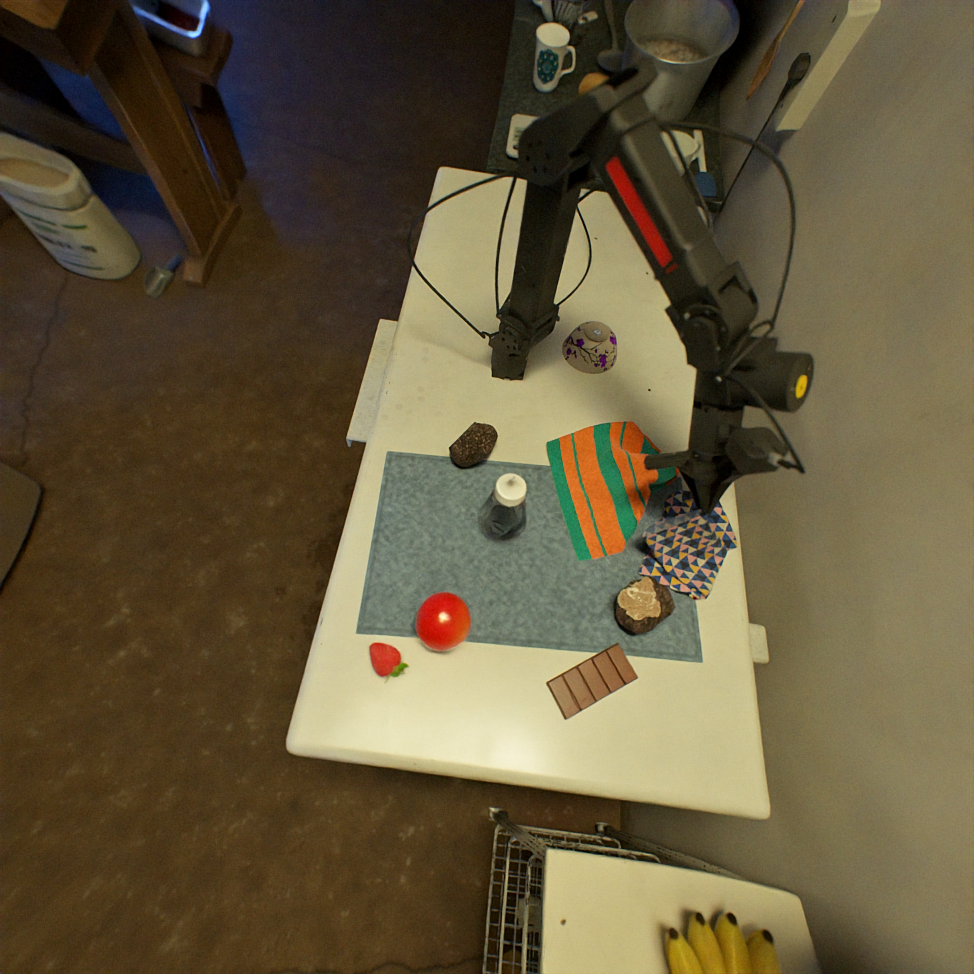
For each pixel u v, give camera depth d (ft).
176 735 4.700
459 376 2.905
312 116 8.854
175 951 4.144
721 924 2.015
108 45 5.583
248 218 7.676
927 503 2.022
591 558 2.471
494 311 3.140
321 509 5.762
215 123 7.245
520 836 2.936
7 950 4.179
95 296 6.791
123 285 6.915
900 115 2.674
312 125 8.755
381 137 8.793
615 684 2.214
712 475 2.082
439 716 2.132
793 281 3.149
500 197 3.611
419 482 2.577
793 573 2.738
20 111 6.384
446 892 4.366
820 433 2.684
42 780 4.526
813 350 2.847
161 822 4.429
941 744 1.891
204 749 4.669
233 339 6.685
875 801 2.104
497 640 2.270
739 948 1.987
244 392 6.348
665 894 2.161
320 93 9.133
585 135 1.665
